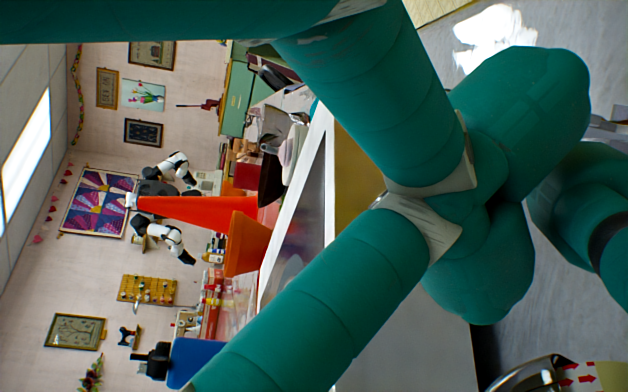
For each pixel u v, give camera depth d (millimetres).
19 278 5080
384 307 89
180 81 6001
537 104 105
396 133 77
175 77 5971
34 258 5268
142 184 4777
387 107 72
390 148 81
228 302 2687
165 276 5452
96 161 6382
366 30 60
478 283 113
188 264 5126
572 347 305
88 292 5135
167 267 5535
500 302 117
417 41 70
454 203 100
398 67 67
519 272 116
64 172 6148
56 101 5678
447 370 334
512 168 104
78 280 5203
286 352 78
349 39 60
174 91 6068
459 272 111
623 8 307
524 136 104
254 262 1530
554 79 107
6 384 4381
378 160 87
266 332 80
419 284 362
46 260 5282
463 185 97
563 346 312
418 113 76
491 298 116
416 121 77
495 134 103
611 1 318
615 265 90
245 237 1509
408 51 68
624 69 299
